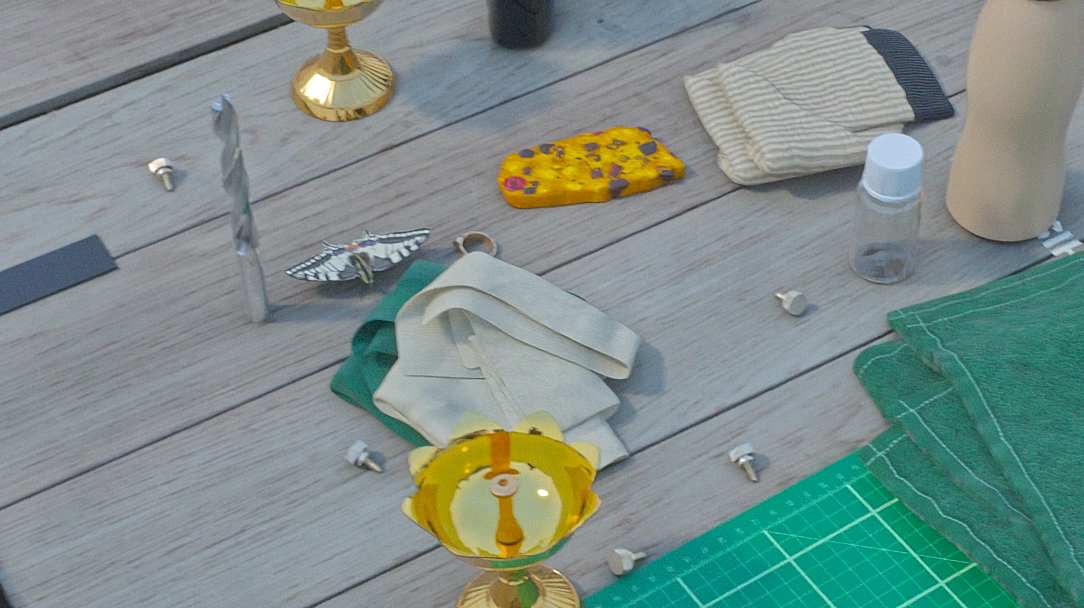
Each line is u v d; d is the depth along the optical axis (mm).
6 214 1201
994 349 1073
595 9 1313
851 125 1214
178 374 1117
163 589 1023
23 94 1270
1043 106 1096
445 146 1232
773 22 1301
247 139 1239
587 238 1178
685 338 1126
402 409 1067
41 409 1102
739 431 1082
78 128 1249
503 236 1181
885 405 1082
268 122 1249
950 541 1003
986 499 1009
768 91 1215
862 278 1153
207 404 1102
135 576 1029
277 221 1193
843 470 1060
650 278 1157
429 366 1083
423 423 1059
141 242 1184
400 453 1077
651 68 1275
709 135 1233
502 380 1083
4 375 1119
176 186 1214
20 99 1267
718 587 1014
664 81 1266
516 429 974
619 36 1295
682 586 1014
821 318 1134
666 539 1037
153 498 1061
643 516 1047
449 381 1081
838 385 1102
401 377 1077
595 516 1047
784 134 1188
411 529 1044
